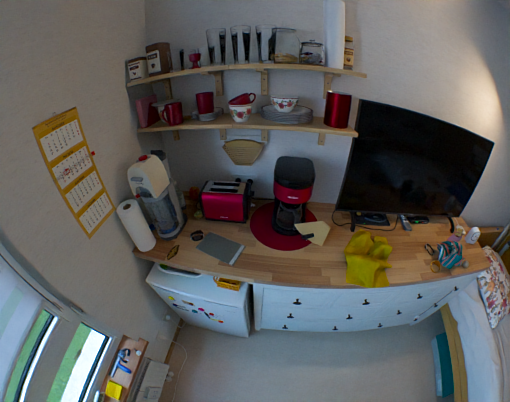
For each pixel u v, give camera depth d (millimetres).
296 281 720
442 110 625
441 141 603
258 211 1080
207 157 1090
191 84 850
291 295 803
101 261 639
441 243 727
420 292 689
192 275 829
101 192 647
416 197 806
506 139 476
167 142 1075
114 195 729
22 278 283
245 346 1211
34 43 203
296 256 823
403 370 770
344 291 726
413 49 517
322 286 701
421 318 956
